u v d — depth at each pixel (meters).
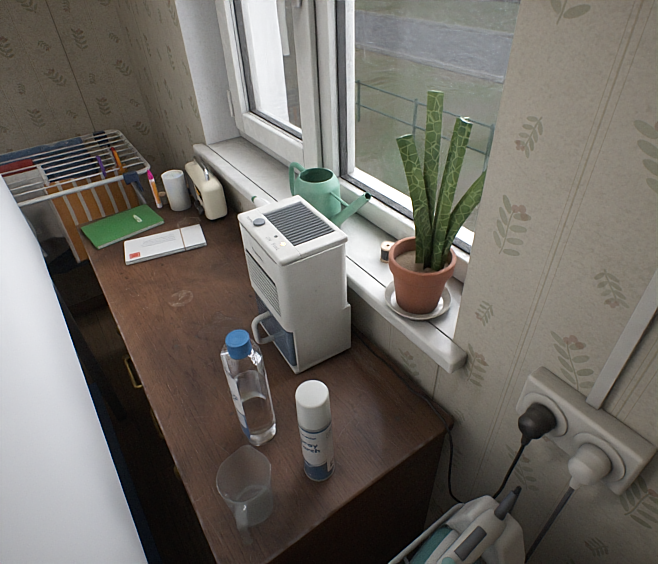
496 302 0.608
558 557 0.710
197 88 1.343
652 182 0.390
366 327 0.974
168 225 1.359
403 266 0.746
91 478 0.535
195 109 1.404
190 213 1.414
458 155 0.592
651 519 0.529
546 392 0.550
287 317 0.783
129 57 1.882
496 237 0.564
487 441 0.752
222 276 1.145
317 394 0.602
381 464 0.727
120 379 1.974
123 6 1.659
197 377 0.885
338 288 0.805
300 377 0.875
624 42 0.367
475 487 0.844
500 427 0.707
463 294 0.660
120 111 1.965
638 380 0.474
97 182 1.514
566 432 0.546
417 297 0.735
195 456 0.750
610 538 0.597
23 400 0.410
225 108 1.425
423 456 0.824
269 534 0.648
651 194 0.394
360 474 0.715
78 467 0.496
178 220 1.381
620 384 0.494
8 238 0.787
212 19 1.272
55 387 0.579
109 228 1.335
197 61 1.305
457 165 0.602
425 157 0.643
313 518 0.664
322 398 0.596
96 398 1.616
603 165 0.419
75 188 1.483
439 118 0.598
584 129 0.421
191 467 0.735
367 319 0.956
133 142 2.061
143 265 1.197
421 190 0.667
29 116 1.783
